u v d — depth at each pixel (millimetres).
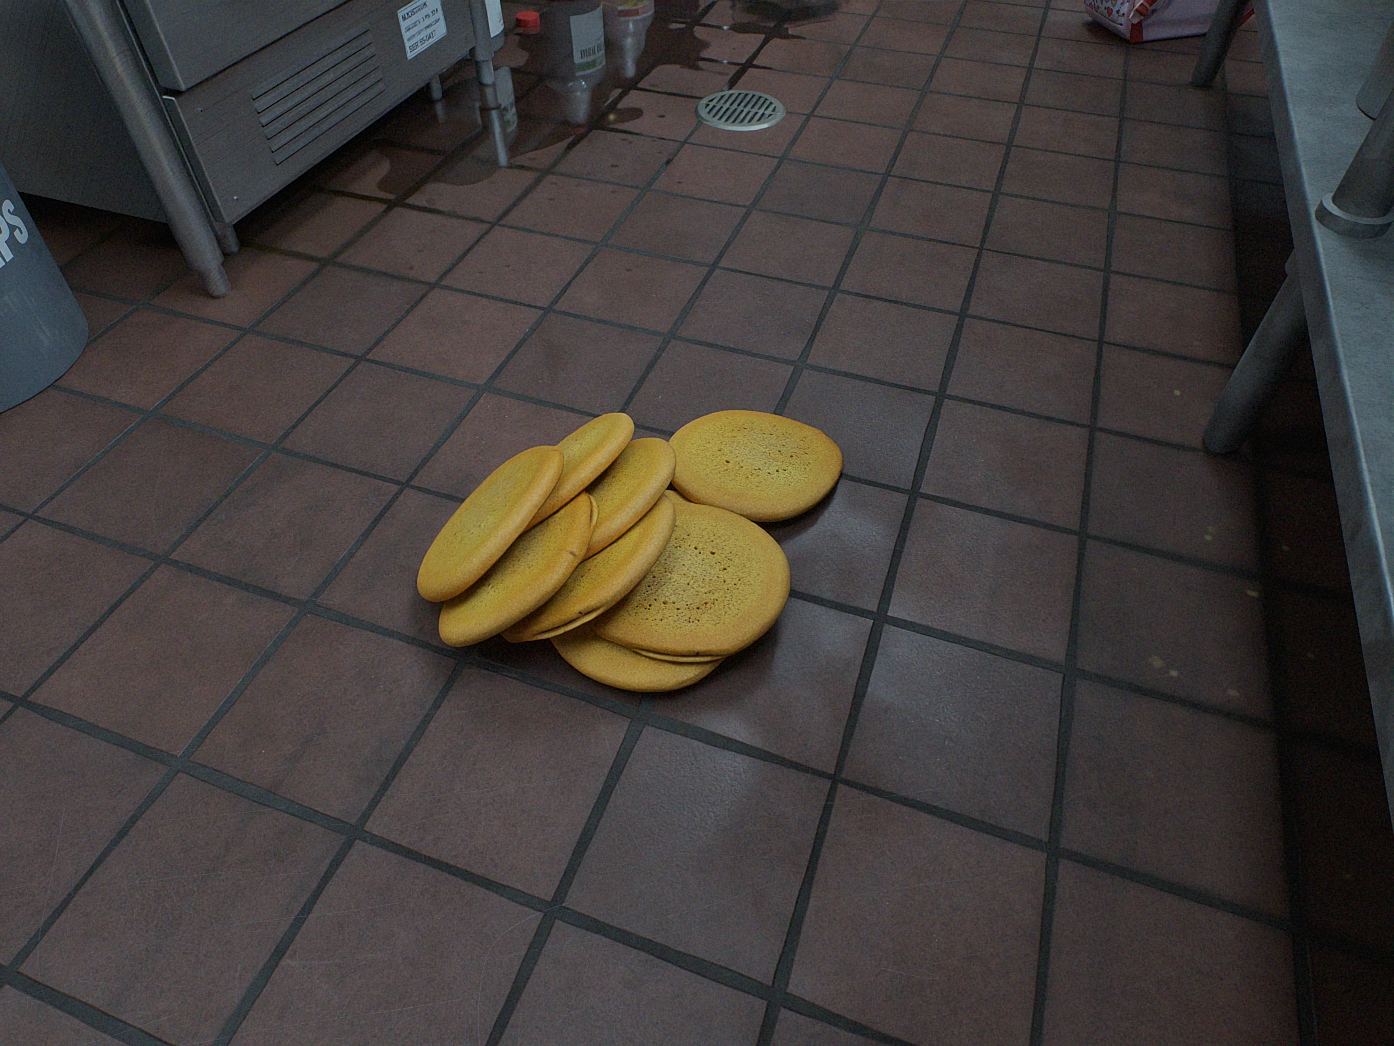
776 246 1171
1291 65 940
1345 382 588
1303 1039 550
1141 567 803
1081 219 1215
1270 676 725
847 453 905
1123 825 642
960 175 1300
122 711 708
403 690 720
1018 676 726
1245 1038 550
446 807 653
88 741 690
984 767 673
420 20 1302
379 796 659
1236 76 1536
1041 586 789
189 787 664
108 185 1086
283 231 1202
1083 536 828
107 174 1073
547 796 658
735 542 756
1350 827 640
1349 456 551
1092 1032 553
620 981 573
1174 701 710
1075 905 604
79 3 845
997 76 1540
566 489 725
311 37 1116
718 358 1011
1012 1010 561
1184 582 791
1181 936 591
